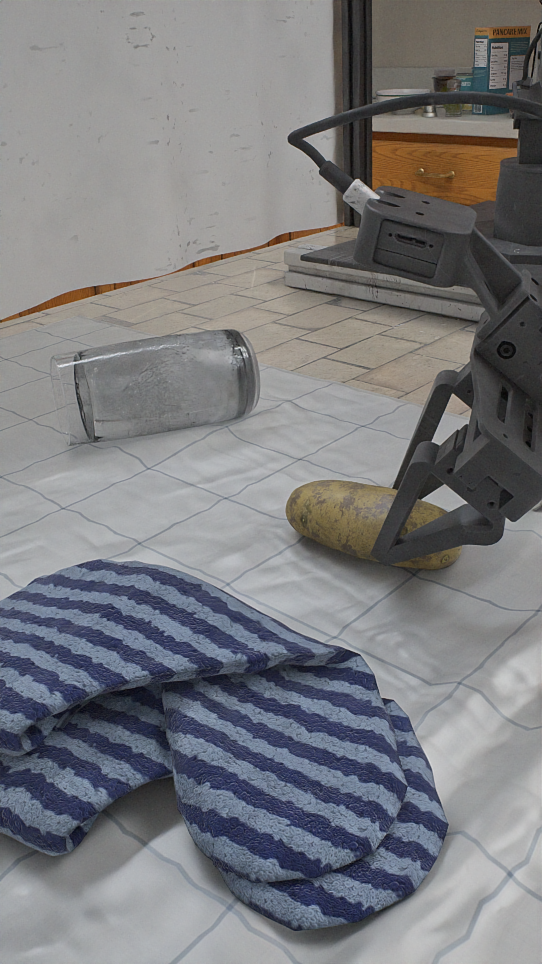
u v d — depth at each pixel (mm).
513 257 869
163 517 541
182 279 1063
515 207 899
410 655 413
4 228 930
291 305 942
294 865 290
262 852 293
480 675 386
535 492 369
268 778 316
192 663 347
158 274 1082
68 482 588
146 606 372
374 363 771
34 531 533
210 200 1139
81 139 985
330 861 291
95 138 990
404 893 285
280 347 820
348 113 365
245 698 351
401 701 385
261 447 625
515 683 386
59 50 938
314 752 328
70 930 291
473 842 305
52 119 958
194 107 1081
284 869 290
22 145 930
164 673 342
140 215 1043
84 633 359
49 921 294
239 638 361
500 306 402
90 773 324
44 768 324
